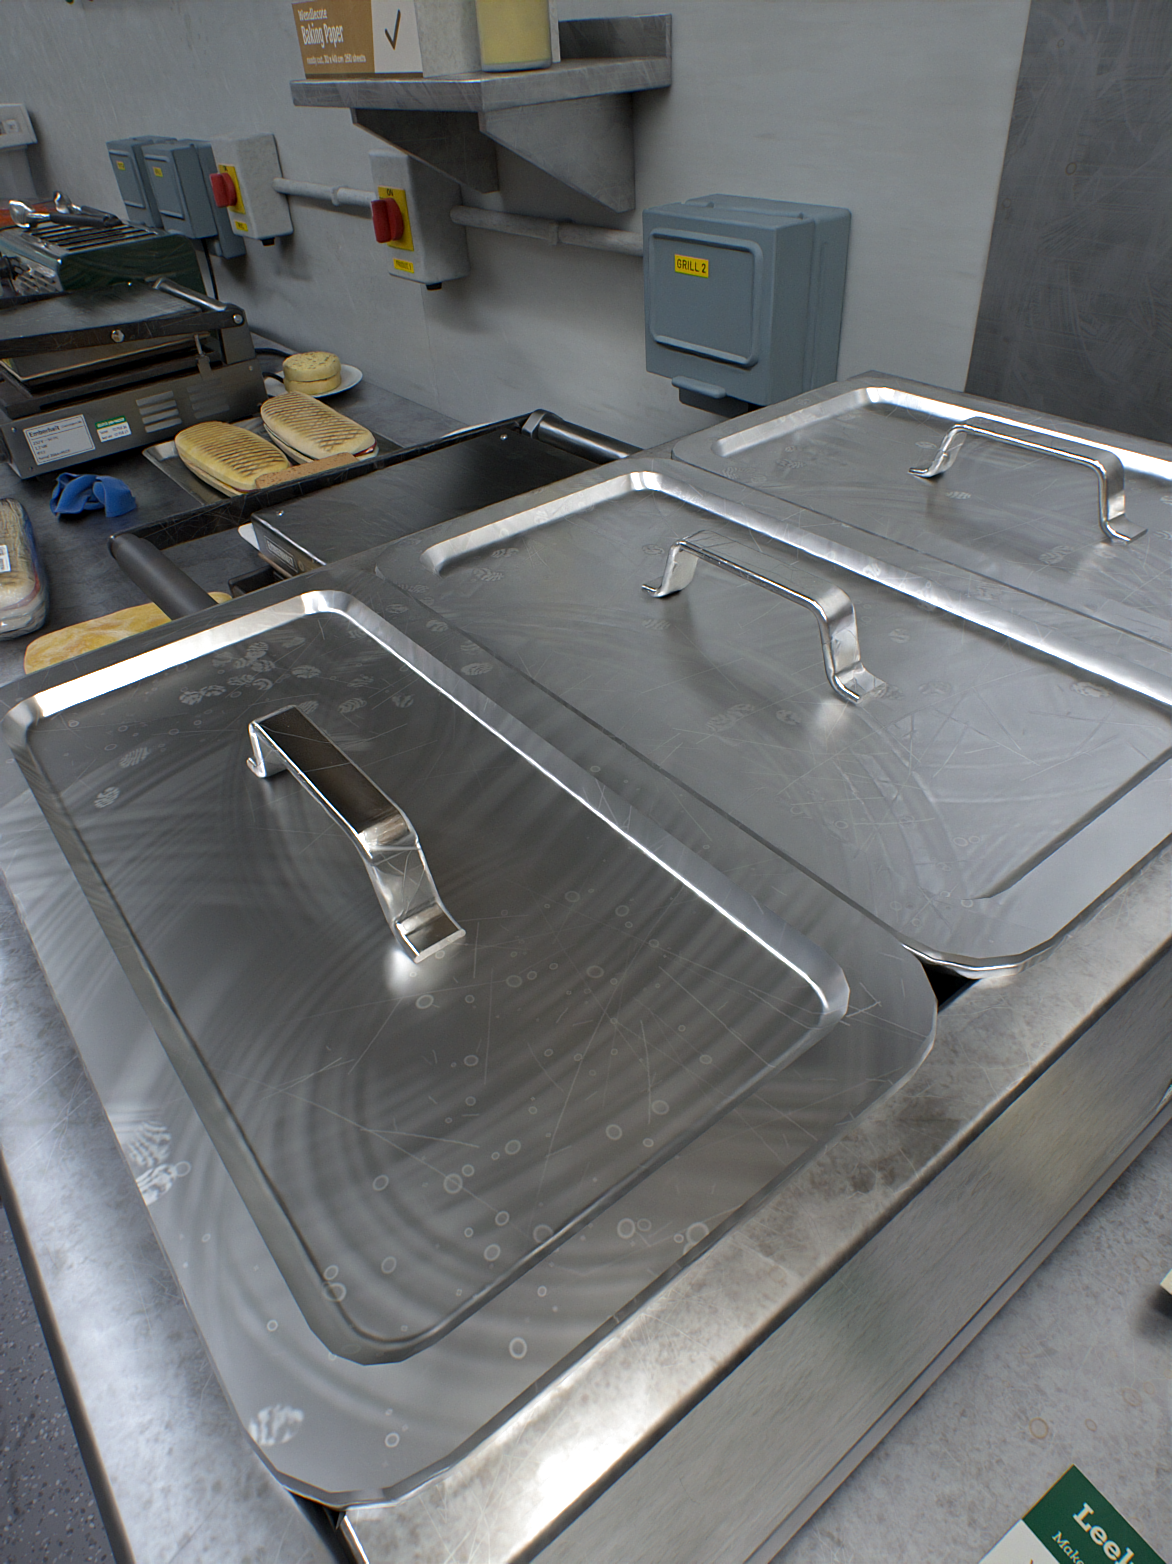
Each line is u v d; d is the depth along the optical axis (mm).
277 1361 175
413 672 370
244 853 297
